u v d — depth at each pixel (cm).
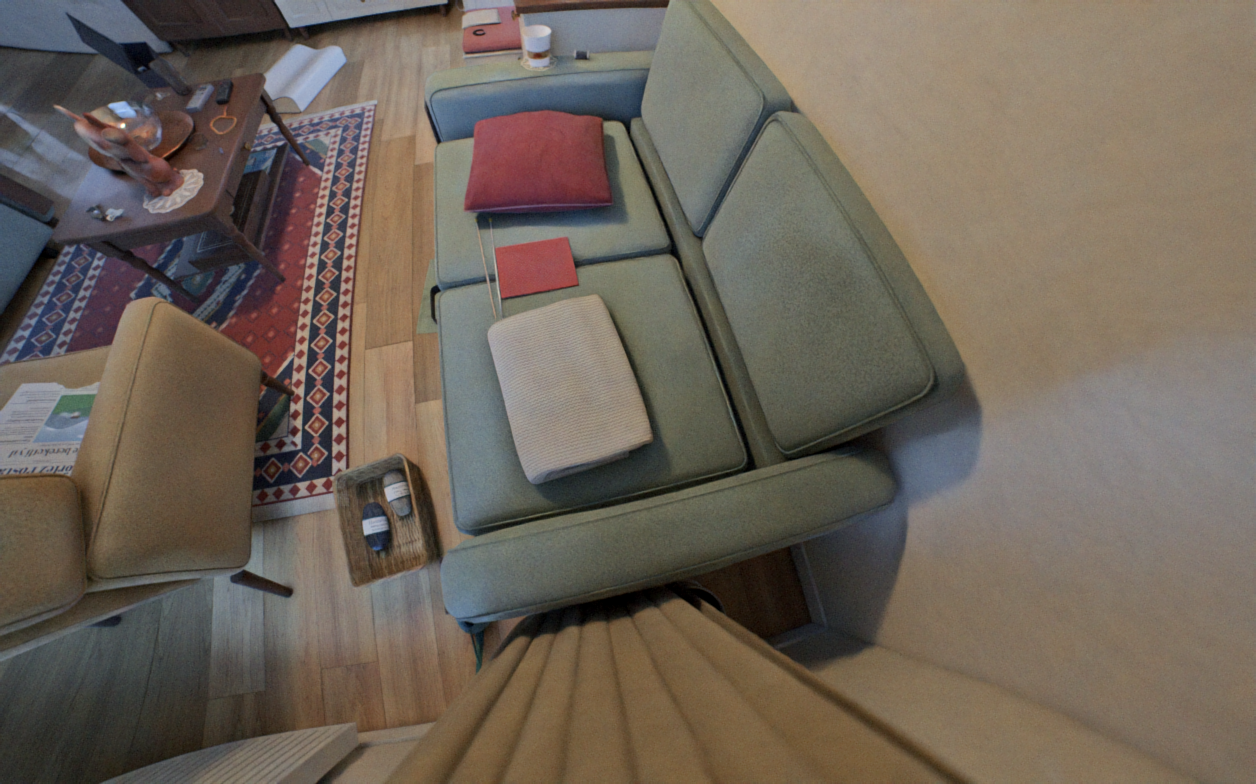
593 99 120.9
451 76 107.7
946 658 63.2
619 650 45.5
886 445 74.7
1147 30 30.0
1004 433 49.4
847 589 94.1
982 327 50.3
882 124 58.5
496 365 85.8
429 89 107.7
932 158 51.5
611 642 51.2
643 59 115.2
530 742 25.0
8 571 48.5
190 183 110.0
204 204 106.5
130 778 74.3
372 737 90.5
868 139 62.4
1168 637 35.0
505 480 80.5
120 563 59.9
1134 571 36.1
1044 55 35.4
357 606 107.6
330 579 109.8
